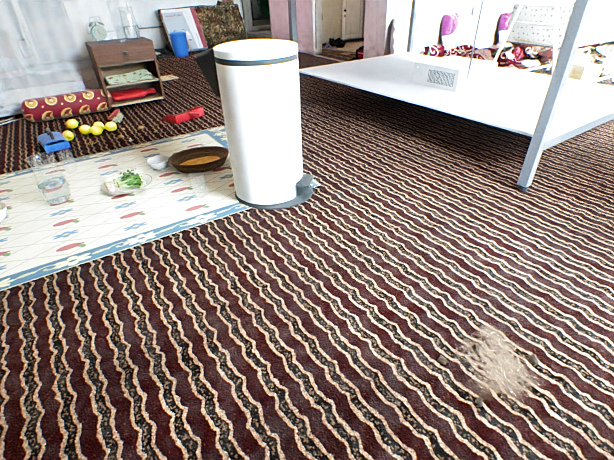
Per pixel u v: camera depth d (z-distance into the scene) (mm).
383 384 869
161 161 1937
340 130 2326
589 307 1050
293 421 801
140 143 2229
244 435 778
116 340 994
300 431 782
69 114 2685
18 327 1039
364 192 1647
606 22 2759
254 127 1357
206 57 1350
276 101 1321
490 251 1276
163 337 1000
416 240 1340
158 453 751
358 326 1016
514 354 927
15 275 1228
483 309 1055
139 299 1123
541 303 1068
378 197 1607
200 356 946
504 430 772
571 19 1262
